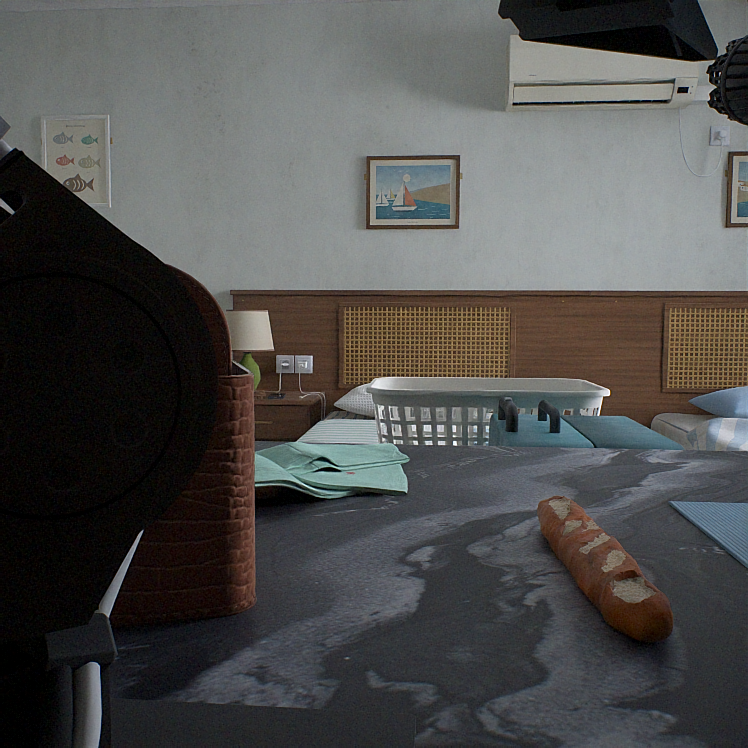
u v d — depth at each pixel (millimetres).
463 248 3509
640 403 3470
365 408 3133
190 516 431
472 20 3433
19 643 145
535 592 482
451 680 364
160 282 147
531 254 3485
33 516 129
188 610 434
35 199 133
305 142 3535
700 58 360
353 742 228
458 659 387
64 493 132
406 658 387
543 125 3440
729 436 2733
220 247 3604
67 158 3626
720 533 610
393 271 3543
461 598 471
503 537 603
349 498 732
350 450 914
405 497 737
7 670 135
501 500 727
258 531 617
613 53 3207
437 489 772
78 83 3604
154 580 428
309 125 3528
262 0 3494
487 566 532
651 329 3443
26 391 127
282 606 456
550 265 3481
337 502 715
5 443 126
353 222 3543
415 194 3501
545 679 366
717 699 347
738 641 410
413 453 978
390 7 3459
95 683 142
